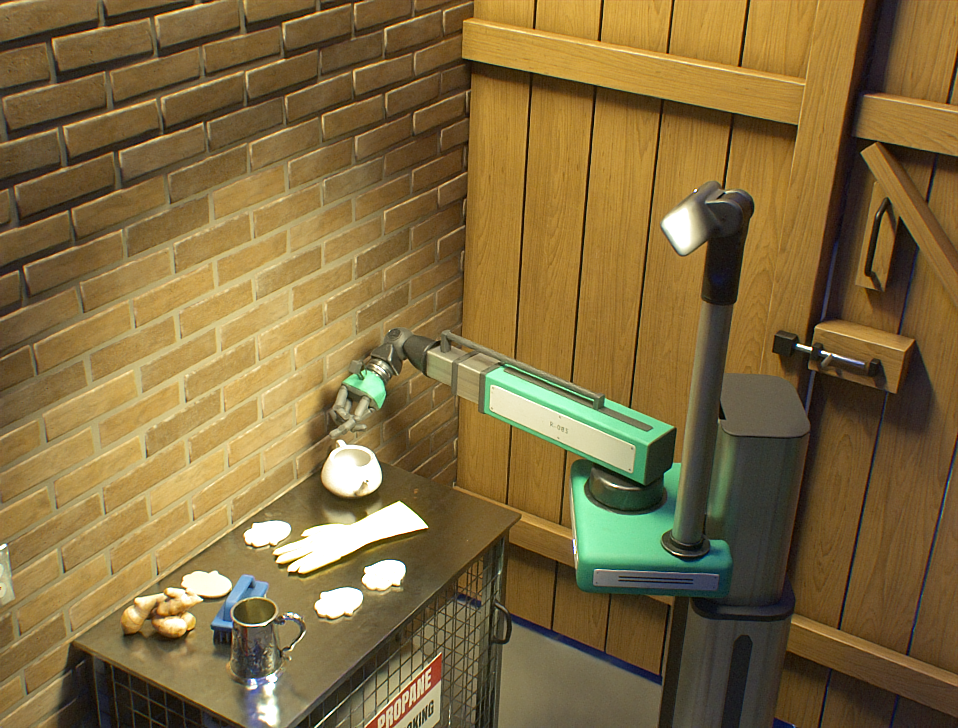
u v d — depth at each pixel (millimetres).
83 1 2057
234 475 2728
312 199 2689
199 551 2701
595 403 2560
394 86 2829
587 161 2990
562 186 3050
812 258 2718
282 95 2524
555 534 3412
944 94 2528
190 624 2469
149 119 2244
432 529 2795
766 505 2471
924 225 2581
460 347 3400
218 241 2478
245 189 2505
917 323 2728
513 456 3440
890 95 2569
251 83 2435
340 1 2594
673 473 2670
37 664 2389
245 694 2332
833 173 2627
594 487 2563
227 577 2623
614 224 3016
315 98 2607
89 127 2137
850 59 2525
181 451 2560
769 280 2866
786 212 2709
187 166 2355
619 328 3117
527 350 3284
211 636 2465
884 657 3032
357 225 2856
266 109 2493
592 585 2437
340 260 2838
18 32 1971
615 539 2458
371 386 2804
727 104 2720
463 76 3050
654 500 2550
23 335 2142
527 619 3637
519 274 3214
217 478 2685
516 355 3309
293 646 2375
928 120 2522
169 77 2258
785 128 2718
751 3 2657
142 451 2468
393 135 2872
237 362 2629
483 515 2849
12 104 1999
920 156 2595
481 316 3318
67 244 2170
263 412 2751
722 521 2501
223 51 2352
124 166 2224
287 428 2842
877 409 2847
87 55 2093
